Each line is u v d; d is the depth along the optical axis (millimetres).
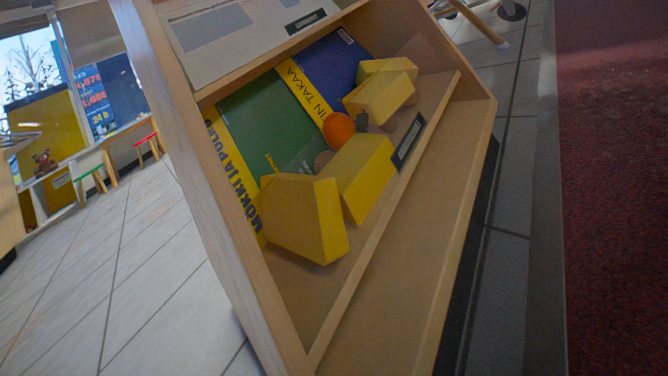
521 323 257
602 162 357
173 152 387
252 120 429
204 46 424
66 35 2997
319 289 233
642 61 484
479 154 373
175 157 385
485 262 320
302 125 451
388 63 509
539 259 295
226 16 488
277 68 513
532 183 380
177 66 229
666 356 201
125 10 323
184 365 402
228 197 199
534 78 605
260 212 346
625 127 385
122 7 345
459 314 280
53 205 2314
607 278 255
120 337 531
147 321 533
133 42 373
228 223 191
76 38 3024
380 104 379
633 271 250
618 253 267
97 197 2248
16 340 736
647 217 281
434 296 240
